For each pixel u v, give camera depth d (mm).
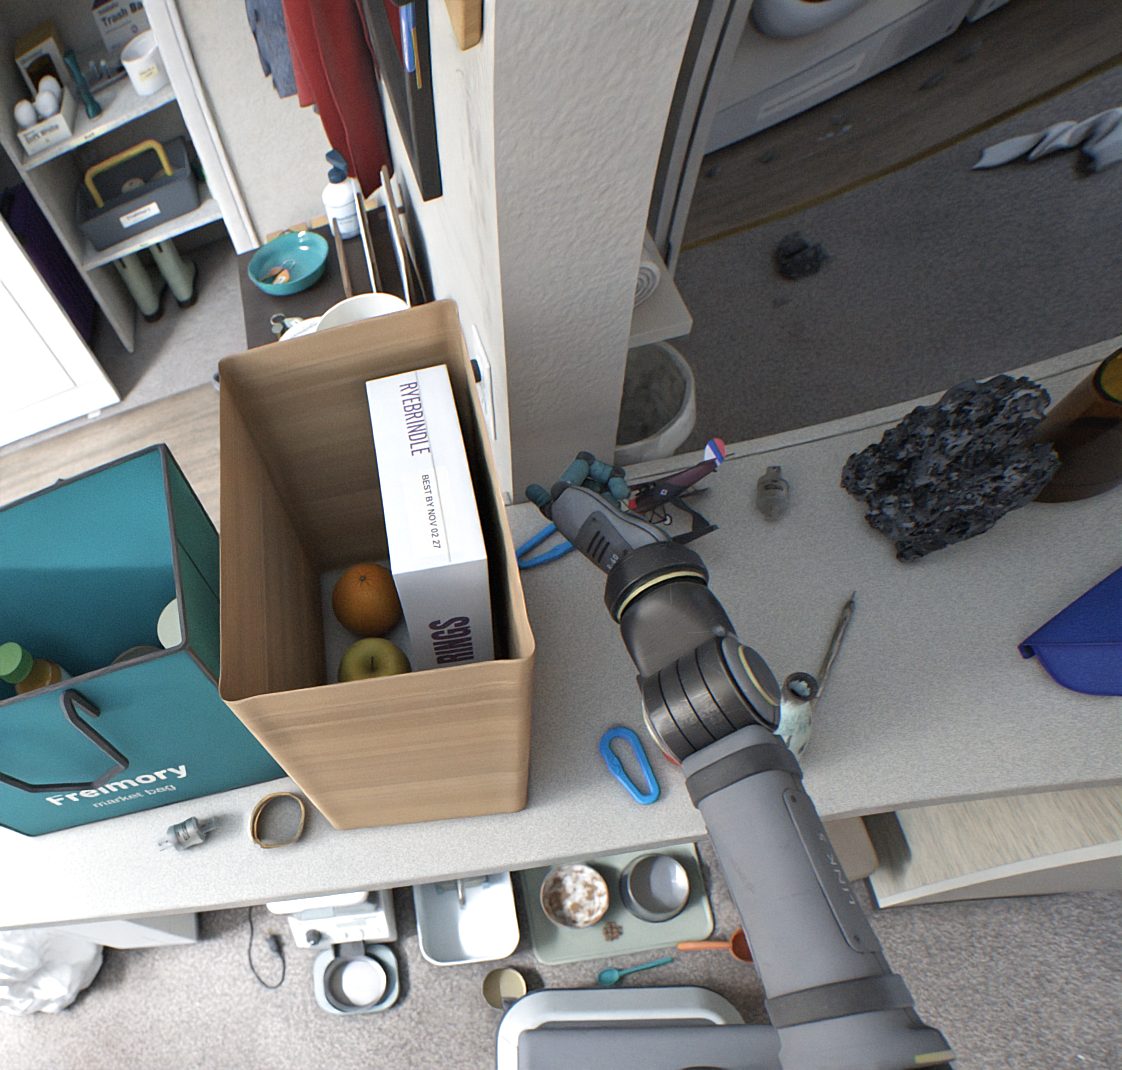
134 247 2132
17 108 1775
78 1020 1788
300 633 719
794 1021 318
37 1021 1826
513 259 522
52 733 631
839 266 1688
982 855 953
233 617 516
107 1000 1778
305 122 1573
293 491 730
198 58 1446
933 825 1041
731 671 373
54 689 558
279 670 621
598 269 528
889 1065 288
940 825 1026
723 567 695
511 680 435
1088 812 796
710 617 397
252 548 589
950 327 1547
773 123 1867
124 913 816
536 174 461
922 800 573
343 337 549
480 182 514
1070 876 942
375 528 782
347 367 578
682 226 1535
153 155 2108
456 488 513
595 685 709
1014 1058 1133
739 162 1893
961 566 614
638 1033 725
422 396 549
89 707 584
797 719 539
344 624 785
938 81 1758
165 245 2270
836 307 1657
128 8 1824
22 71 1902
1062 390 634
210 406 2289
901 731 592
